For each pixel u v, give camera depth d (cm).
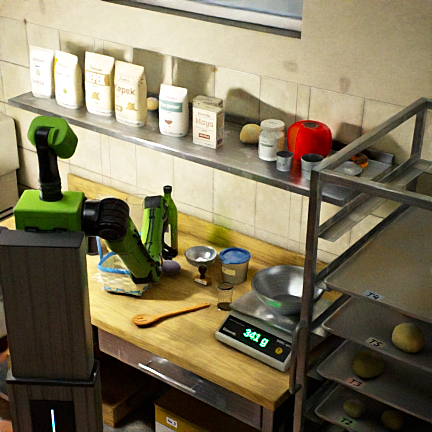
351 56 274.2
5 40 377.5
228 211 333.3
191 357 275.6
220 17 308.7
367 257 242.4
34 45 366.8
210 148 293.6
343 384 239.5
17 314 243.4
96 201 249.2
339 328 238.1
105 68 313.7
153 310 299.8
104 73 313.9
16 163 394.3
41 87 337.5
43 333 245.9
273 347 270.2
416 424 248.2
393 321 240.9
